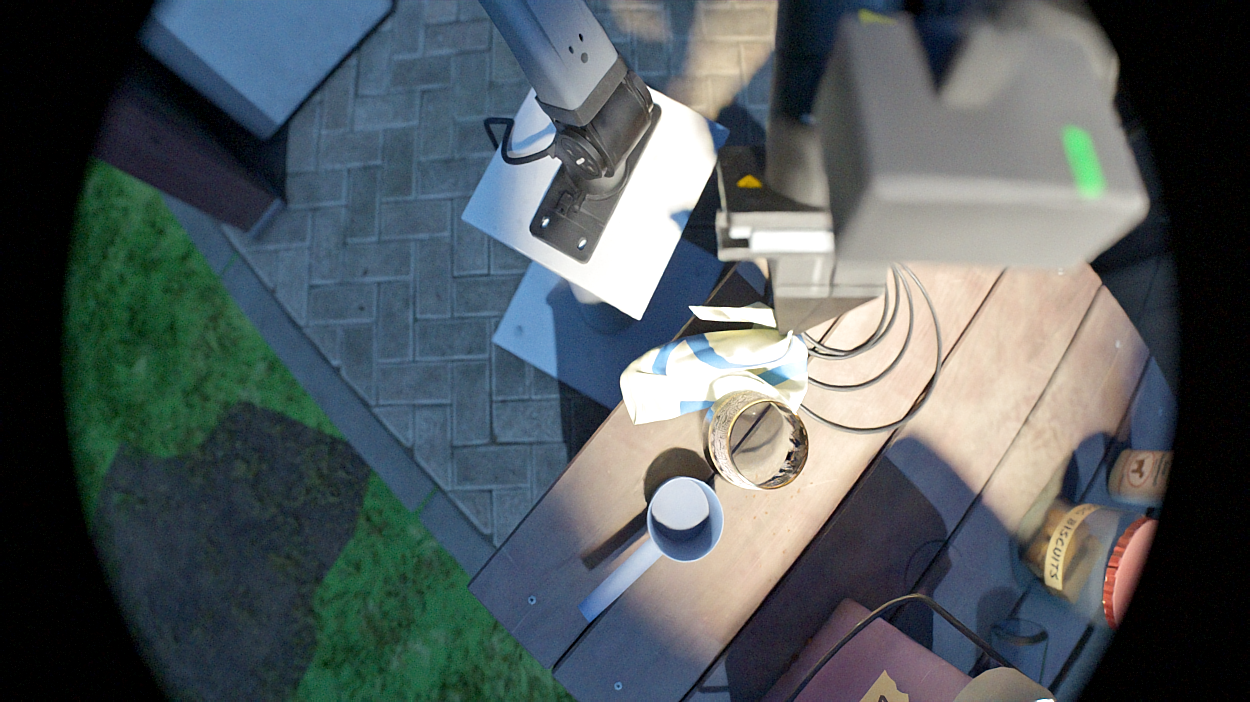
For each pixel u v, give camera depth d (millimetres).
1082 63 96
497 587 474
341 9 1177
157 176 901
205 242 1274
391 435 1223
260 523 1200
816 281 225
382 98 1316
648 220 543
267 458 1219
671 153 552
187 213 1283
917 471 486
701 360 392
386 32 1339
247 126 1187
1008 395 494
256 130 1214
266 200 1212
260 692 1152
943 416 492
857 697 352
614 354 1227
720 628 470
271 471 1216
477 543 1193
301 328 1252
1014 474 485
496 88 1318
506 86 1319
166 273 1269
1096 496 482
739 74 1331
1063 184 88
